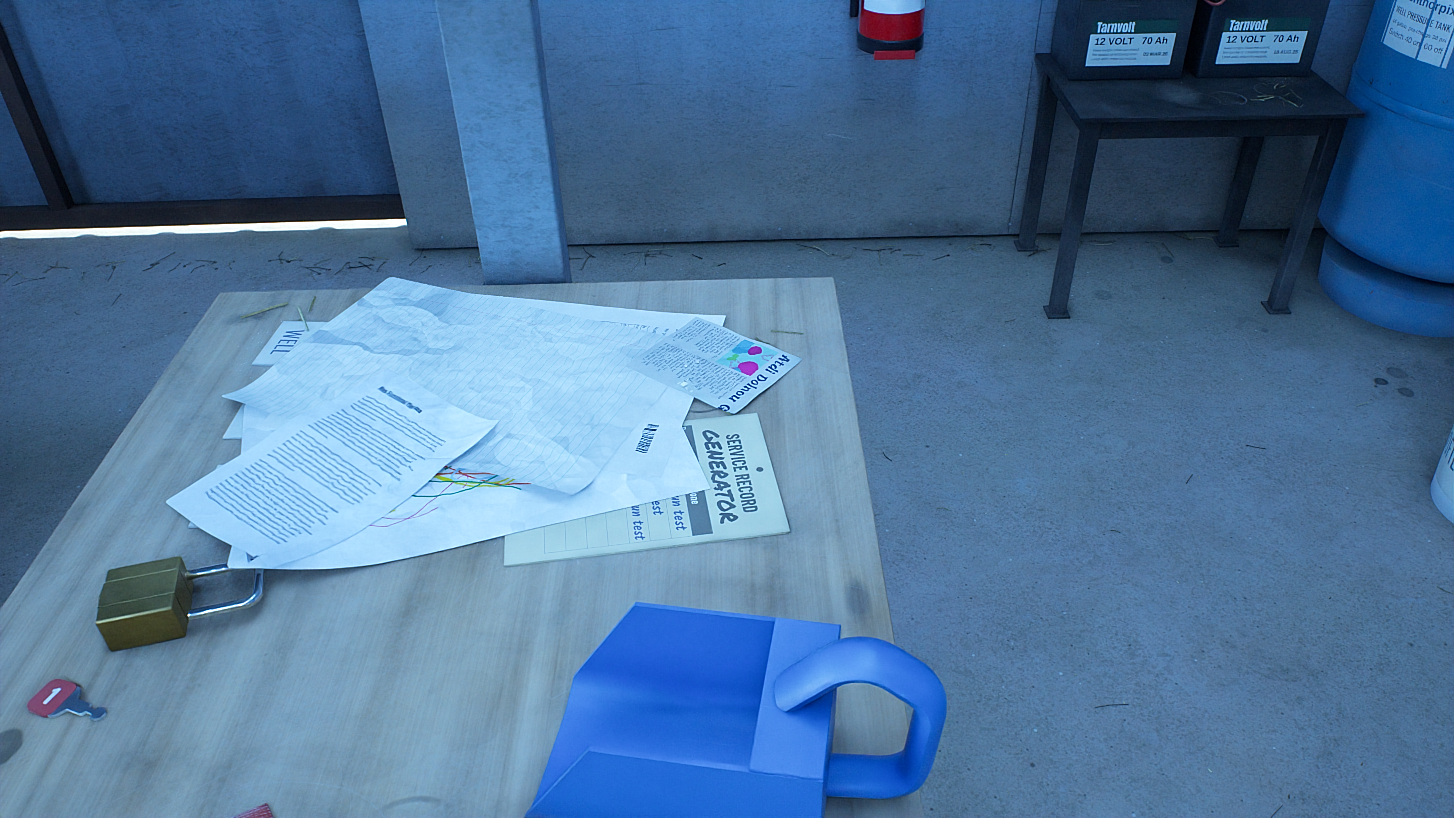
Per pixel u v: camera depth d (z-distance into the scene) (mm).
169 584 702
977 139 2709
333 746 634
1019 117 2674
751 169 2756
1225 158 2740
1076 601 1853
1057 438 2205
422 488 814
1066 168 2757
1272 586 1867
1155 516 2015
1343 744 1610
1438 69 2136
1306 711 1659
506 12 902
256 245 2954
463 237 2869
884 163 2747
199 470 839
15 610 726
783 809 532
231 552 742
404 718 649
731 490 803
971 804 1550
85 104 2820
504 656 685
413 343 969
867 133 2699
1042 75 2611
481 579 739
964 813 1539
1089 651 1766
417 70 2597
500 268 1049
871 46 2413
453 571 746
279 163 2926
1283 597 1846
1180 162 2747
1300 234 2434
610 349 952
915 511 2043
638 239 2875
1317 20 2333
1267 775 1572
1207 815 1524
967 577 1904
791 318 992
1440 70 2134
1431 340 2451
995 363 2420
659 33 2547
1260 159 2742
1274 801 1538
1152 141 2713
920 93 2637
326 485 817
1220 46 2368
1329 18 2526
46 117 2857
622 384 910
